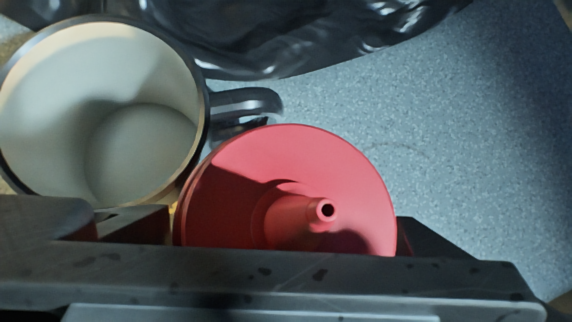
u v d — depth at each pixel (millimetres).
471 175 282
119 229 71
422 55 297
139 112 256
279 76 259
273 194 86
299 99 278
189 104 226
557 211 284
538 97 301
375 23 290
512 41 309
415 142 282
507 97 298
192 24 260
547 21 317
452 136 286
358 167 93
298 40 263
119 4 223
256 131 92
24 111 180
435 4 292
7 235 52
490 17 311
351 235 89
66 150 222
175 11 255
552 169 290
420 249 95
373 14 291
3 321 52
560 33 316
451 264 52
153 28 174
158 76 217
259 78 252
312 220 57
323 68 285
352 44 281
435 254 93
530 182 286
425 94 290
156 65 204
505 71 302
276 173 90
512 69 304
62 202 58
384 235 90
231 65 241
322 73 284
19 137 175
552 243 278
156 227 94
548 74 306
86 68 201
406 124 284
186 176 164
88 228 59
